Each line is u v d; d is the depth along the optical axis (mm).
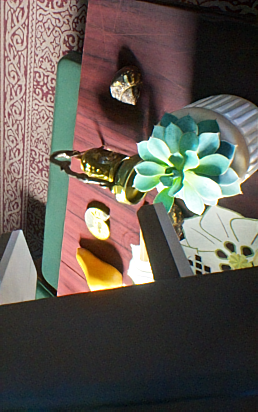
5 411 69
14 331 83
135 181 545
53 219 1271
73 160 841
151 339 71
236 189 486
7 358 77
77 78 1003
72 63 1005
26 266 150
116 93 659
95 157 686
